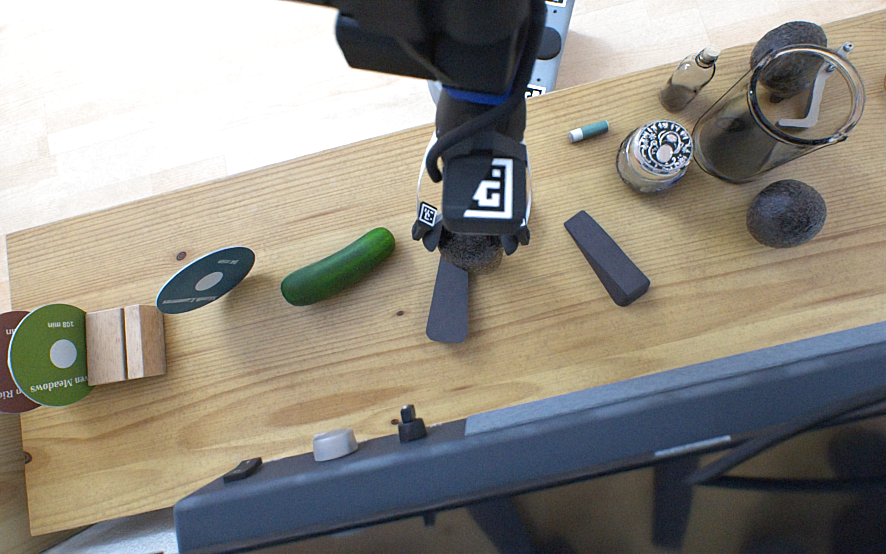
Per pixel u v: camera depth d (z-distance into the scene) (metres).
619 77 0.576
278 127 1.180
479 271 0.501
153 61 1.239
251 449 0.552
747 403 0.295
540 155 0.571
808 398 0.292
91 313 0.549
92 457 0.568
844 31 0.559
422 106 1.154
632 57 1.124
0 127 1.253
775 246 0.491
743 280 0.530
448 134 0.268
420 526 0.227
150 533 0.587
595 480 0.233
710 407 0.297
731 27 1.113
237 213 0.595
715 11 1.122
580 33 1.144
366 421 0.545
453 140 0.266
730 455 0.205
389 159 0.587
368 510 0.306
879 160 0.535
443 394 0.542
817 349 0.315
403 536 0.219
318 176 0.592
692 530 0.165
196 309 0.582
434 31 0.211
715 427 0.295
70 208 1.200
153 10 1.261
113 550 0.551
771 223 0.472
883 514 0.148
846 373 0.292
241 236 0.590
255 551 0.243
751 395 0.295
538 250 0.555
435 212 0.451
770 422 0.292
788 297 0.523
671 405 0.299
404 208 0.576
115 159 1.209
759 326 0.521
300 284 0.518
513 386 0.536
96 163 1.212
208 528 0.314
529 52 0.229
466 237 0.467
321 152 0.596
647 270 0.541
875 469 0.177
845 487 0.170
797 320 0.519
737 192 0.544
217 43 1.230
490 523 0.212
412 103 1.157
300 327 0.567
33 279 0.607
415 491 0.305
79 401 0.579
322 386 0.555
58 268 0.606
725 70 0.565
